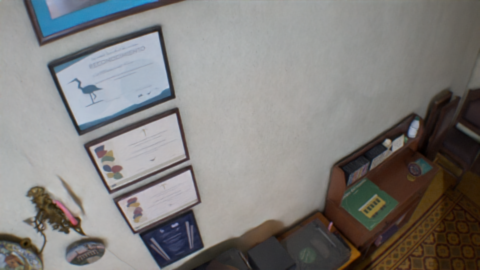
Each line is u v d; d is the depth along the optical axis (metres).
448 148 2.589
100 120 0.820
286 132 1.321
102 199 0.981
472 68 2.467
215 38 0.893
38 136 0.745
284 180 1.528
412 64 1.657
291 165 1.487
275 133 1.284
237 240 1.617
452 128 2.764
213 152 1.148
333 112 1.440
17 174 0.758
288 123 1.295
